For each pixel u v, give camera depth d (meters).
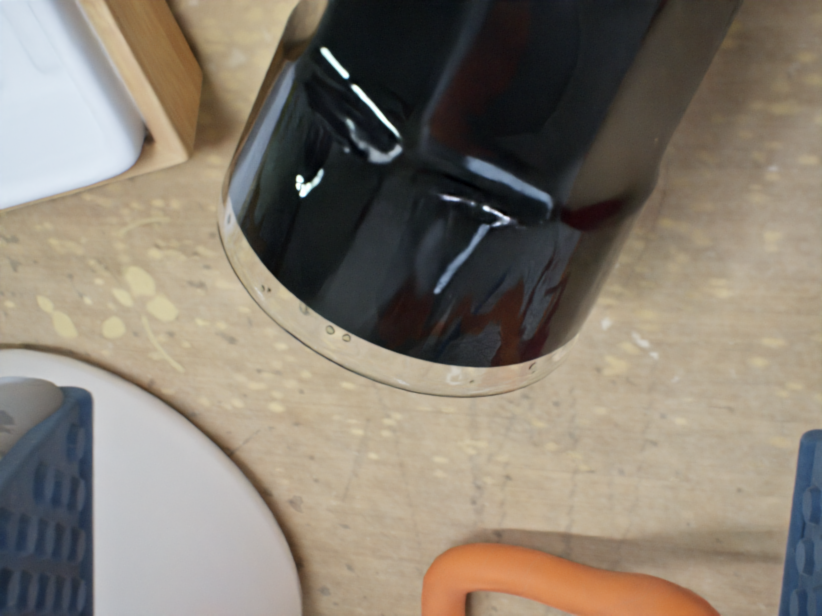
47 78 0.377
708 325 0.368
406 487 0.448
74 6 0.338
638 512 0.415
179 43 0.372
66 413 0.110
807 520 0.111
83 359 0.474
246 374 0.447
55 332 0.472
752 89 0.326
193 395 0.462
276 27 0.367
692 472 0.398
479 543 0.433
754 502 0.396
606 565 0.432
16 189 0.366
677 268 0.362
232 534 0.451
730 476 0.394
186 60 0.372
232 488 0.457
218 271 0.426
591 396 0.397
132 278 0.441
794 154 0.331
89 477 0.115
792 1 0.311
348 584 0.487
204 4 0.373
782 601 0.117
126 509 0.428
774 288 0.354
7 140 0.378
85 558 0.117
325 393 0.438
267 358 0.439
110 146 0.346
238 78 0.381
